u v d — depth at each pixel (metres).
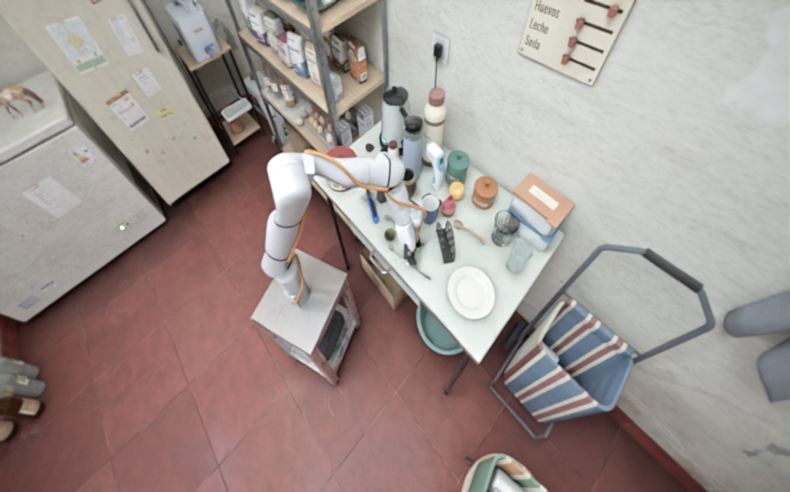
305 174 0.696
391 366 1.655
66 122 1.603
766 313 0.702
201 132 2.187
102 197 1.895
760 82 0.585
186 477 1.472
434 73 1.240
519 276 1.044
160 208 2.319
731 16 0.572
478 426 1.482
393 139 1.337
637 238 0.925
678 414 1.138
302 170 0.690
